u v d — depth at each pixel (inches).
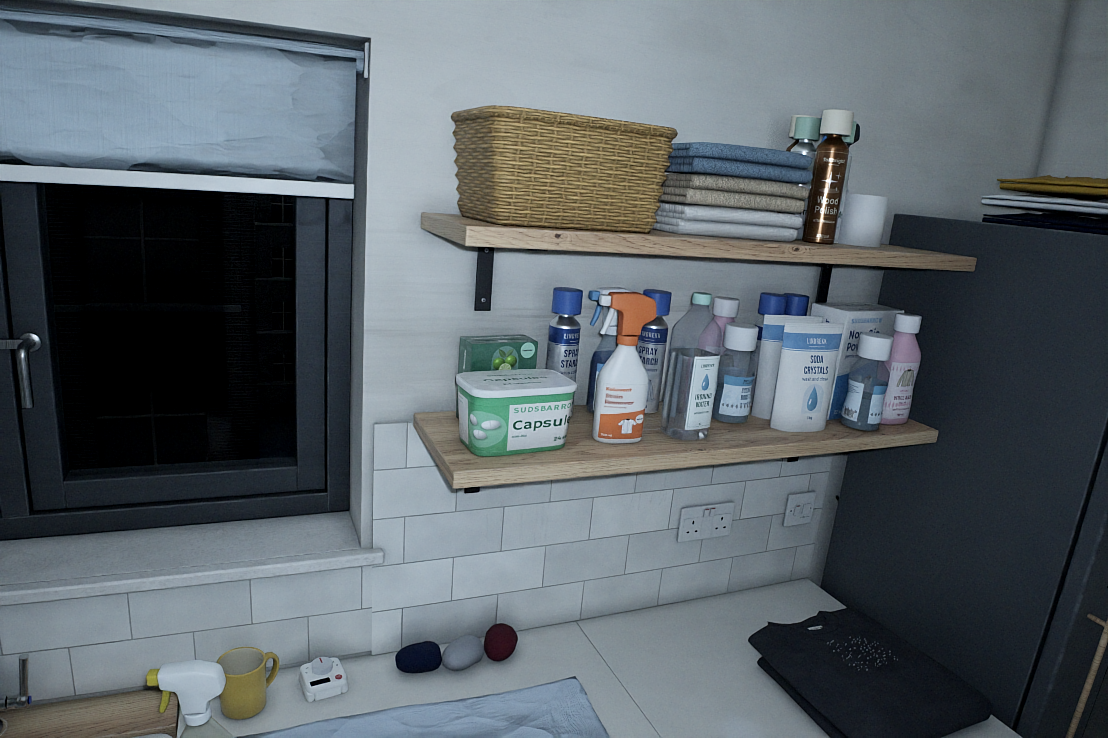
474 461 43.48
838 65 58.05
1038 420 51.33
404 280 49.03
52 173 39.89
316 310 53.83
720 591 68.22
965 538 57.06
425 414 51.18
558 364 51.64
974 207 68.56
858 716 50.08
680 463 47.98
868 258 49.69
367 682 52.41
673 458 47.63
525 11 47.30
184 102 41.71
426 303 50.06
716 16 52.71
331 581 52.40
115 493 51.61
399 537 53.60
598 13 49.24
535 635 59.84
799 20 55.52
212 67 41.75
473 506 55.33
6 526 48.83
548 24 48.12
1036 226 54.40
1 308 45.37
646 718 51.21
